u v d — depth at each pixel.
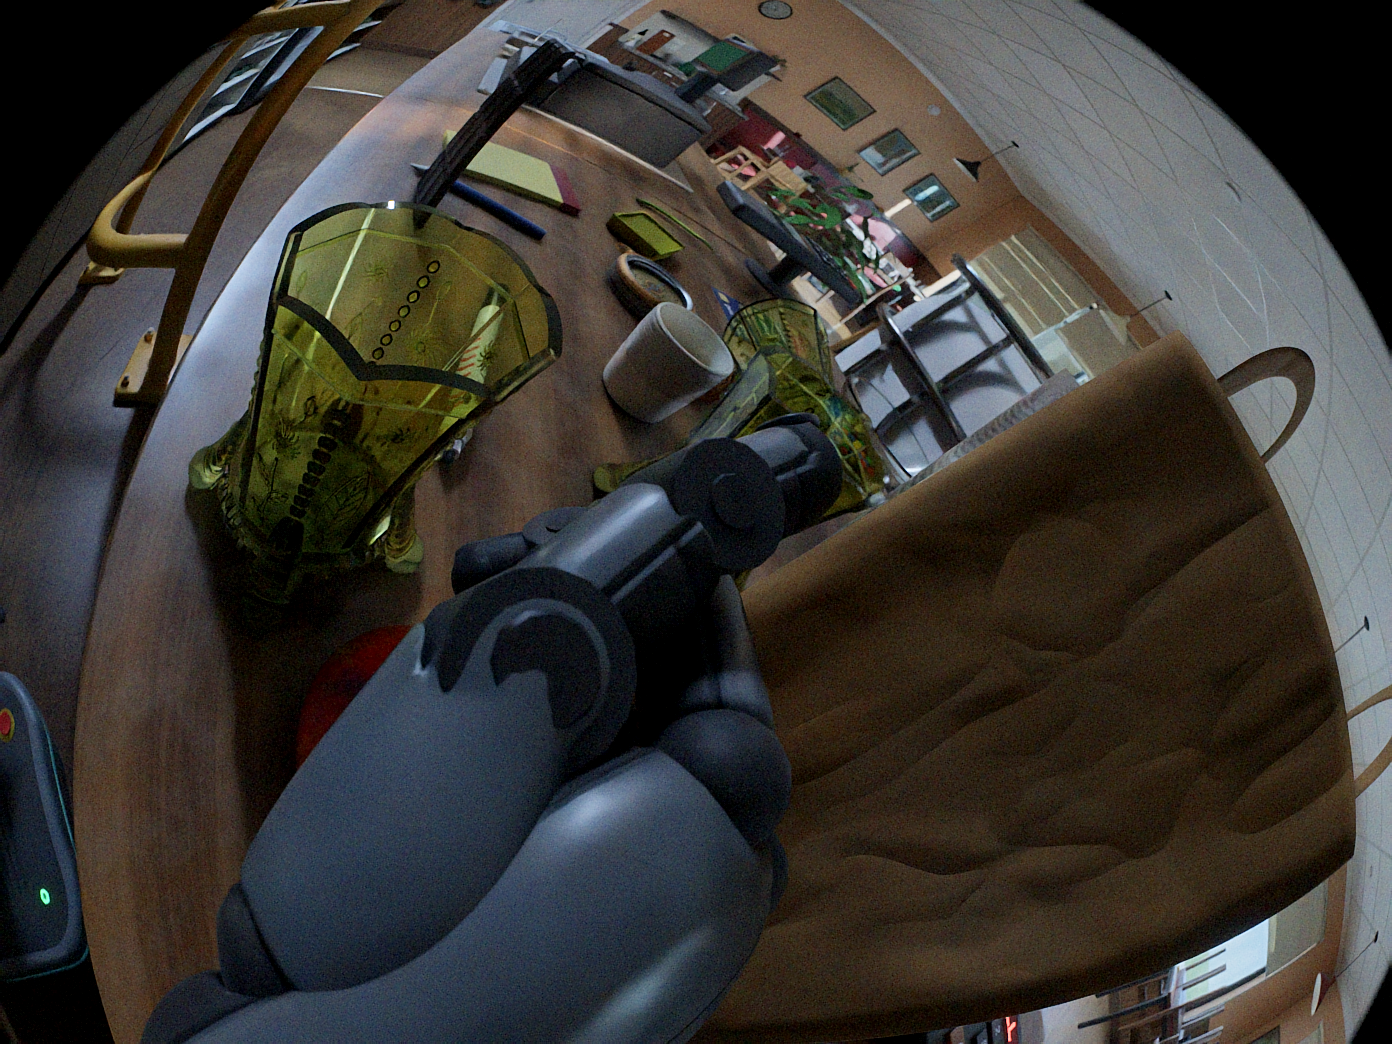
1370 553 1.231
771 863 0.084
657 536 0.079
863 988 0.152
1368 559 1.287
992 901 0.131
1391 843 0.935
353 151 0.314
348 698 0.150
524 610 0.067
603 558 0.075
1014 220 4.979
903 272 4.519
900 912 0.149
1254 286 1.302
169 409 0.179
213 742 0.164
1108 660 0.116
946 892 0.140
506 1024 0.053
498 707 0.064
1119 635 0.114
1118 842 0.111
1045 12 0.542
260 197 1.264
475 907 0.058
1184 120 0.559
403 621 0.234
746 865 0.074
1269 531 0.084
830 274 0.727
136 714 0.144
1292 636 0.080
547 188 0.464
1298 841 0.072
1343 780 0.063
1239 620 0.091
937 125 4.067
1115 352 4.258
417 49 2.521
